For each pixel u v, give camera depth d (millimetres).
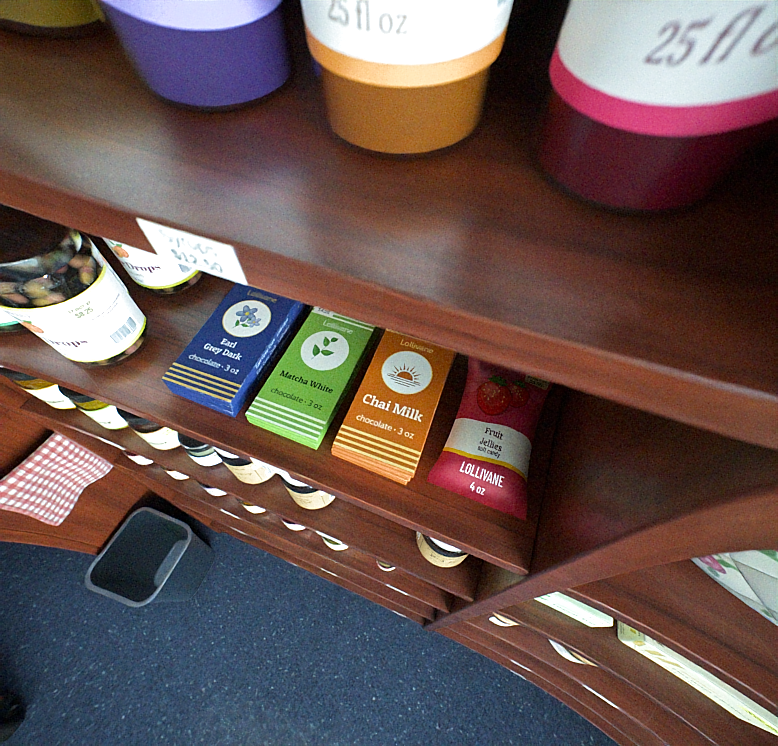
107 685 1329
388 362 415
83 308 384
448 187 164
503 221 153
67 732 1300
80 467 997
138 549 1347
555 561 291
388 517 379
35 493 935
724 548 176
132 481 1272
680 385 120
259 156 175
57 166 169
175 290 498
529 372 141
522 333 127
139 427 600
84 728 1298
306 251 145
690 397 122
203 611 1402
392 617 1388
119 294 415
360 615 1391
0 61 200
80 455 983
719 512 157
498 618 722
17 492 902
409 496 375
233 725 1266
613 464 246
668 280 136
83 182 164
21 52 206
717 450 160
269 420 392
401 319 144
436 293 134
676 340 123
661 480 189
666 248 144
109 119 188
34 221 364
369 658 1330
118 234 171
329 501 604
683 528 176
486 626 764
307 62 221
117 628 1391
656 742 945
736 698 479
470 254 144
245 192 162
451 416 418
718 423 127
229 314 449
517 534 358
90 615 1414
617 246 145
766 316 128
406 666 1320
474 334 136
